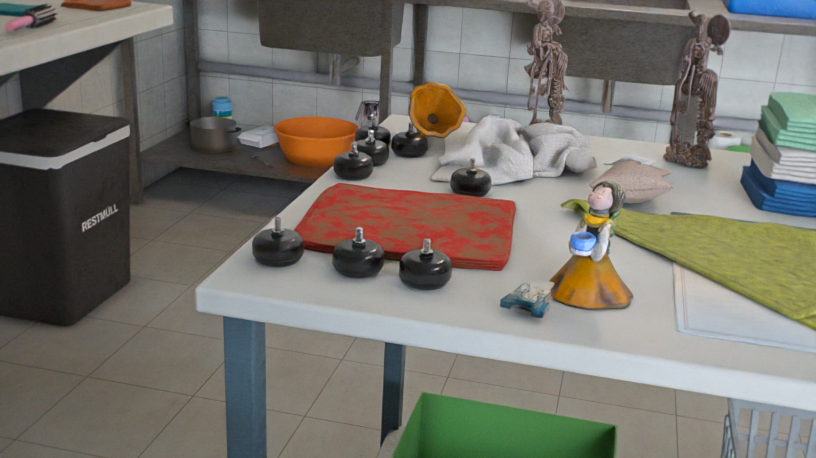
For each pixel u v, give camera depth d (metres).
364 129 1.455
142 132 3.710
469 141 1.377
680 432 2.297
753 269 1.055
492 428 1.669
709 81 1.400
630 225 1.174
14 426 2.182
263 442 1.069
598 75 3.086
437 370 2.523
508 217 1.159
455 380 2.478
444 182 1.325
